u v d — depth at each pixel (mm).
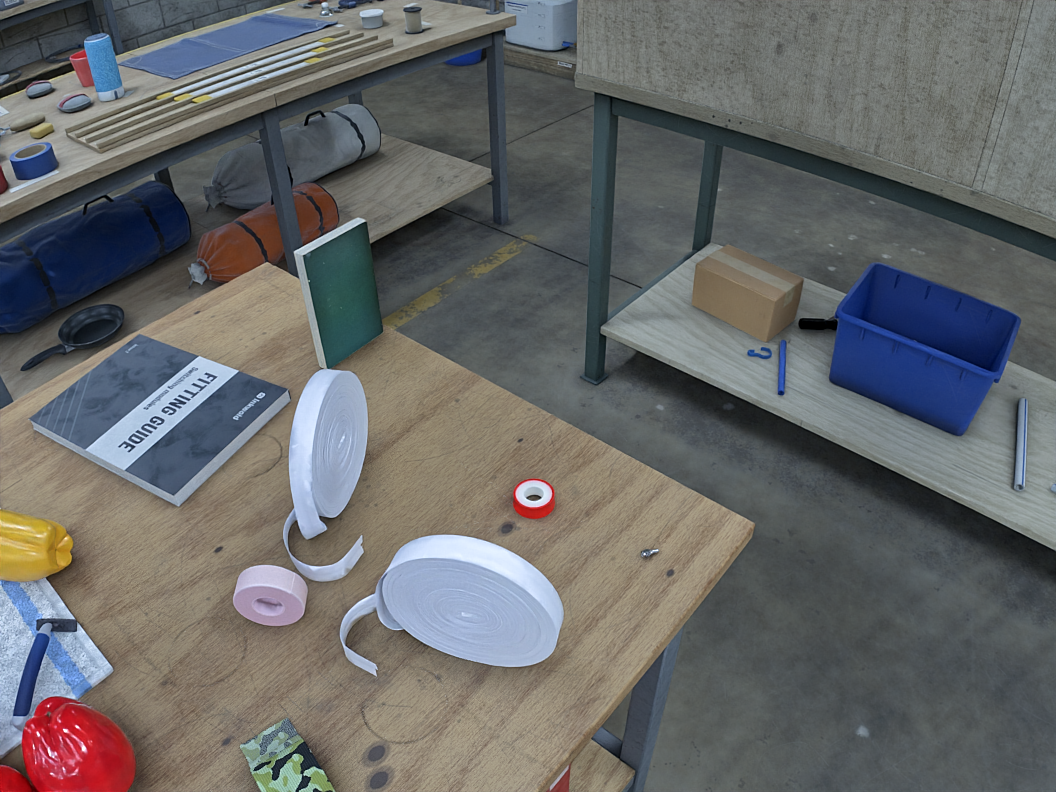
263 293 1208
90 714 579
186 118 1837
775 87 1429
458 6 2628
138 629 742
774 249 2876
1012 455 1753
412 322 2528
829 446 2074
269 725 669
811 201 3189
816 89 1378
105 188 1744
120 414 964
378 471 912
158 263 2469
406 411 992
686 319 2181
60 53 4386
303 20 2550
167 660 716
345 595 779
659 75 1580
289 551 822
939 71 1211
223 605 767
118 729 599
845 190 3280
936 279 2729
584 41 1652
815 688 1533
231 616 757
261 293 1208
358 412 883
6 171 1663
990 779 1351
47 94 2112
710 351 2069
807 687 1536
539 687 701
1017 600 1669
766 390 1945
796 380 1974
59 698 580
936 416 1811
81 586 780
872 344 1814
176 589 781
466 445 944
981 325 1891
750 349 2075
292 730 664
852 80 1323
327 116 2902
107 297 2321
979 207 1286
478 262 2807
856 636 1623
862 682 1537
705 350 2072
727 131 1596
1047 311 2581
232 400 983
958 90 1207
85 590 776
